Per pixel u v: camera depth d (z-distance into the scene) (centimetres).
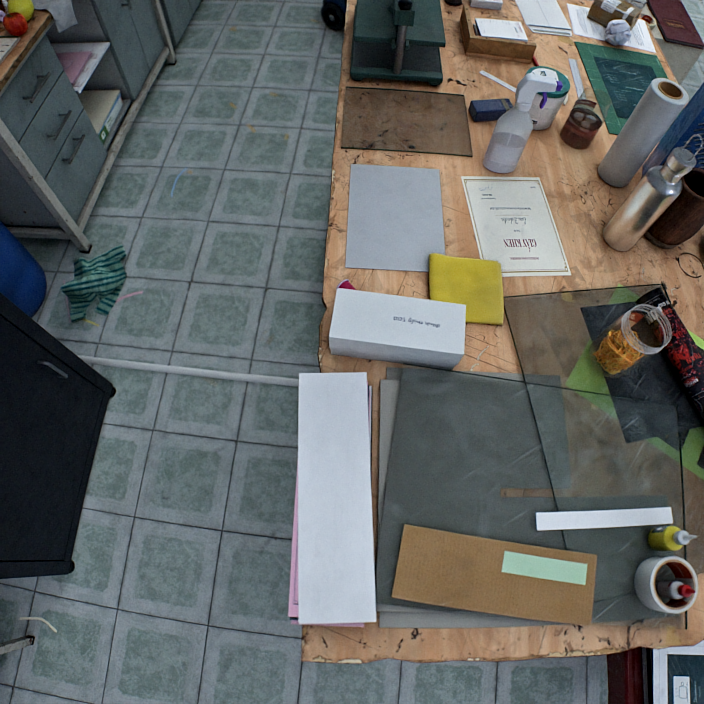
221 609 136.4
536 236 102.8
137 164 204.4
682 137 93.6
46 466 122.6
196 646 131.6
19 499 110.8
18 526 110.3
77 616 132.4
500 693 129.2
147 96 223.6
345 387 84.2
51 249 185.0
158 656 129.6
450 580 72.9
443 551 74.7
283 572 141.8
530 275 98.6
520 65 128.4
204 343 170.8
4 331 101.8
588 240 103.3
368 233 100.9
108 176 201.3
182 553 142.4
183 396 162.7
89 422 145.4
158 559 141.2
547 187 109.0
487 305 93.7
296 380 165.9
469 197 106.3
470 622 72.1
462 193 106.7
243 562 142.4
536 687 129.9
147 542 143.0
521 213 105.2
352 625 69.7
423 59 121.6
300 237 190.5
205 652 131.0
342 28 251.1
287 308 177.6
